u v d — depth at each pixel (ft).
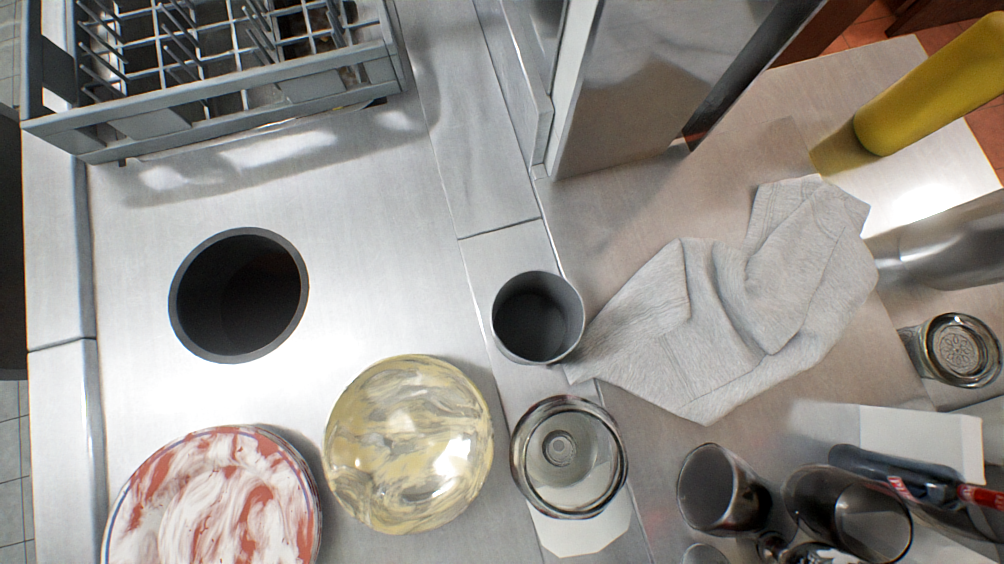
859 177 1.990
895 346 1.649
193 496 1.665
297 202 2.016
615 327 1.643
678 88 1.346
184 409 1.811
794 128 1.859
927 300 1.860
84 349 1.818
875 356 1.641
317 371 1.842
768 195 1.771
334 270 1.941
